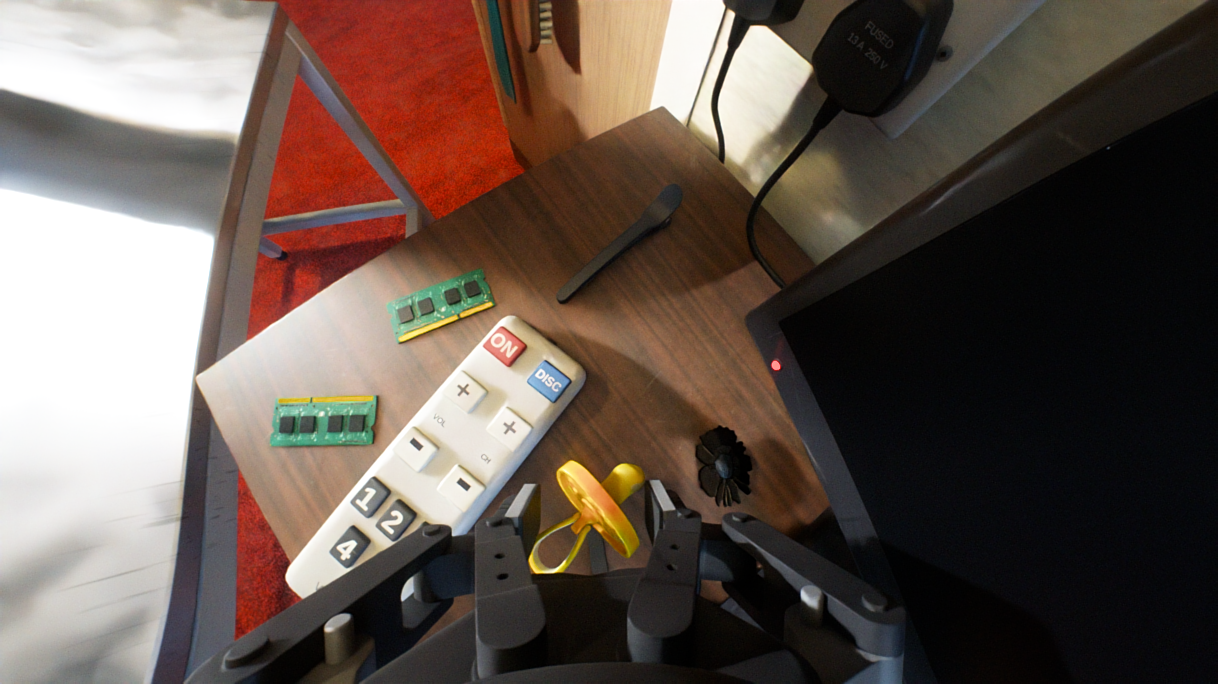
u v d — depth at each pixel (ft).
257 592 1.762
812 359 0.400
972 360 0.223
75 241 0.692
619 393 0.679
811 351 0.397
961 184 0.193
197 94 0.843
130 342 0.656
